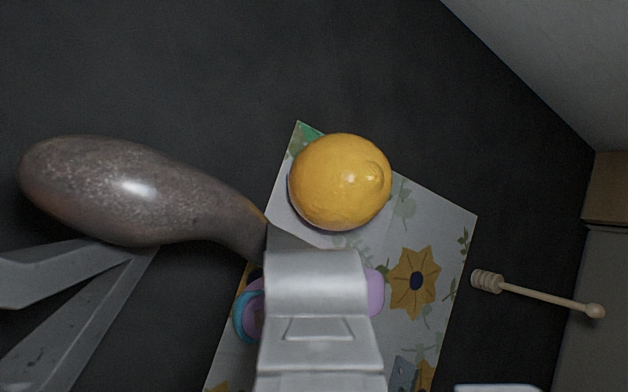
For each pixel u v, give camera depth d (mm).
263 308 208
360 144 179
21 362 87
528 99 377
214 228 109
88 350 97
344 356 50
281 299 59
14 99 164
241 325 204
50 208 85
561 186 423
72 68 175
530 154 385
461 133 325
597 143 438
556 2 264
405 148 291
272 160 232
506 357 385
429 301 316
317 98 246
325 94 249
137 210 89
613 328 407
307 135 243
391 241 288
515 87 364
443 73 308
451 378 340
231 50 214
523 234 388
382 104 276
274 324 57
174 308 206
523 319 398
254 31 220
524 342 402
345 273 62
